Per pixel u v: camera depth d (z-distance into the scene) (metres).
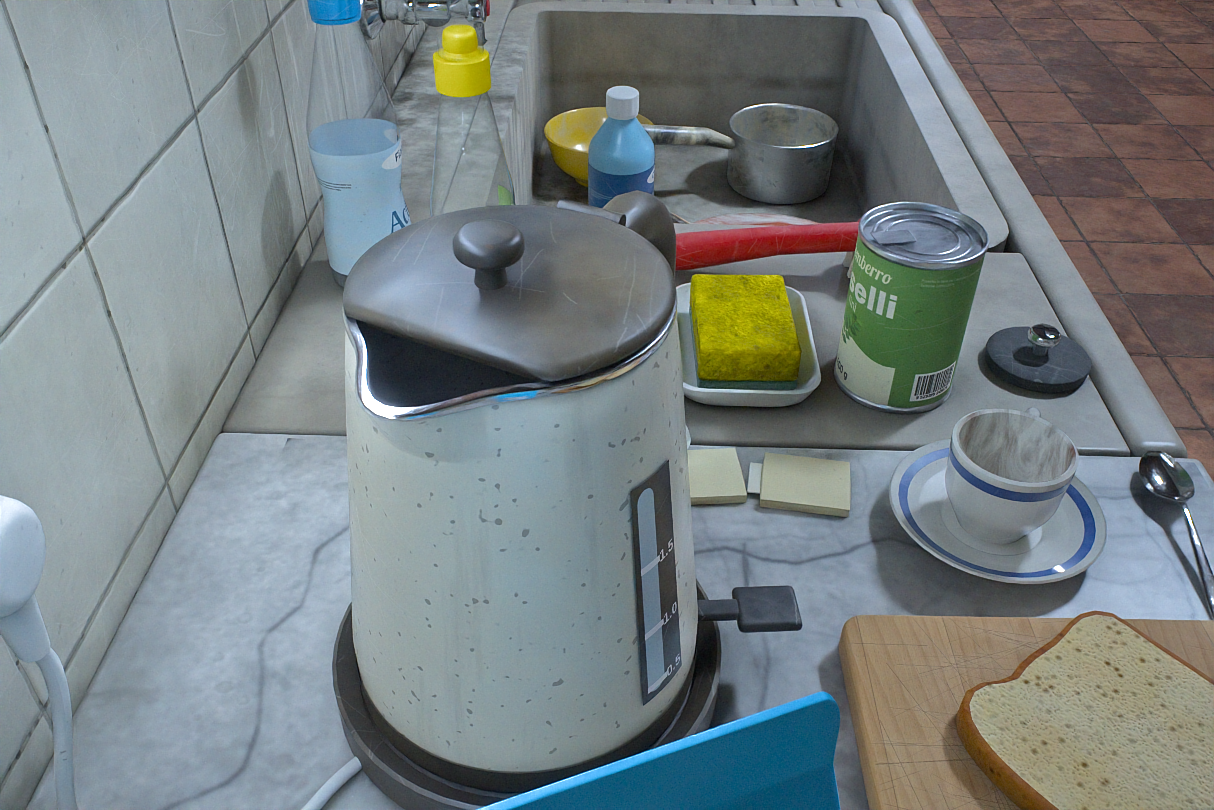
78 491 0.490
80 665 0.496
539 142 1.351
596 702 0.415
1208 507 0.605
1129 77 3.550
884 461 0.634
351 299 0.362
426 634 0.394
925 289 0.614
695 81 1.344
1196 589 0.556
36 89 0.448
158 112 0.561
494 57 1.165
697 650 0.500
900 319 0.630
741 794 0.187
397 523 0.371
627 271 0.374
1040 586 0.556
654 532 0.393
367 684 0.449
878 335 0.643
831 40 1.307
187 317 0.604
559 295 0.357
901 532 0.587
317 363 0.707
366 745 0.448
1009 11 4.088
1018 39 3.839
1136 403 0.682
